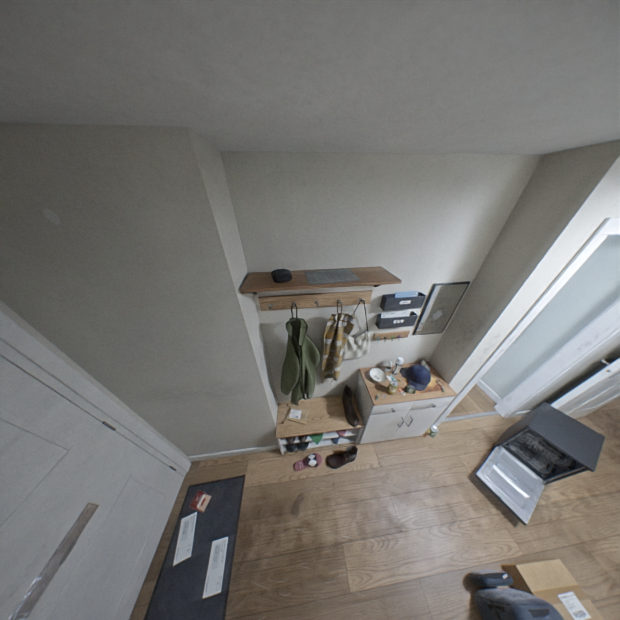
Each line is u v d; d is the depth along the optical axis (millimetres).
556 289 919
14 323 672
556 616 825
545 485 1473
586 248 796
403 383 1402
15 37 213
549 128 508
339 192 786
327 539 1251
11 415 656
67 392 818
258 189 747
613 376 1325
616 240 1240
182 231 592
